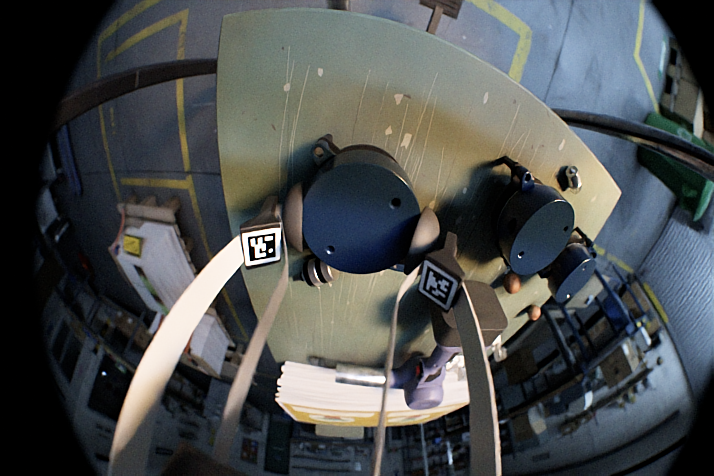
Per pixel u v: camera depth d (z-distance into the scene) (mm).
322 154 113
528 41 497
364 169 94
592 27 320
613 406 1613
